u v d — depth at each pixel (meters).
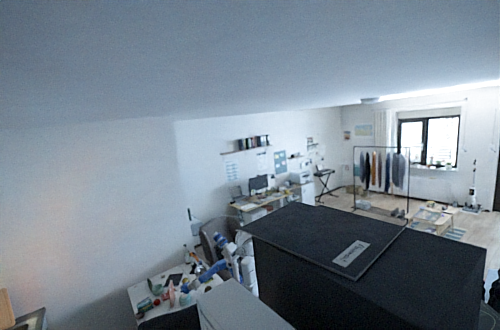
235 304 0.445
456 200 5.424
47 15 0.328
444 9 0.472
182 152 4.545
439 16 0.508
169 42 0.480
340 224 0.545
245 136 5.353
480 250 0.405
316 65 0.870
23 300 2.204
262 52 0.625
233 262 2.076
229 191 5.262
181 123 4.473
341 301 0.370
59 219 2.295
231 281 0.511
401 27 0.552
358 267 0.388
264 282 0.551
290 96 2.025
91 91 0.872
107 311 2.632
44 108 1.143
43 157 2.178
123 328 2.750
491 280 2.197
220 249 3.132
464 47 0.852
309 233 0.518
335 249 0.446
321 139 6.921
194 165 4.716
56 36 0.395
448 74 1.712
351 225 0.535
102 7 0.324
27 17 0.328
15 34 0.372
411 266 0.385
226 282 0.510
